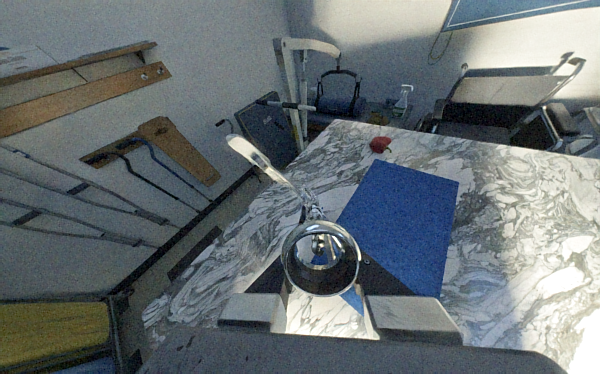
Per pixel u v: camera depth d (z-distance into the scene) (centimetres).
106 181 98.4
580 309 28.4
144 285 131.5
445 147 61.5
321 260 42.2
